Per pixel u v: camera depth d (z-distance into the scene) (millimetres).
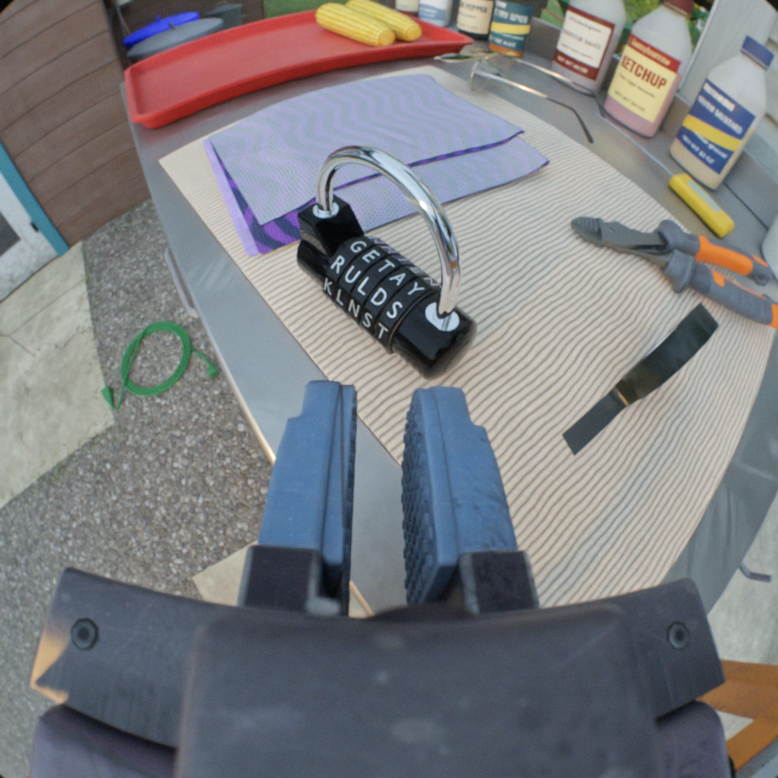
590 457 163
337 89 256
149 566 913
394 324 150
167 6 1873
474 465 69
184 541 954
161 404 1110
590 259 213
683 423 172
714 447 167
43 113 803
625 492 157
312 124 240
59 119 880
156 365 1163
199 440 1073
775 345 208
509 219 221
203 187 227
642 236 210
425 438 75
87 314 1239
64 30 579
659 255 205
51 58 639
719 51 214
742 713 144
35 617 778
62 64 696
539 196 234
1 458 980
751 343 199
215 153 237
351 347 180
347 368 175
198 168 237
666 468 162
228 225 211
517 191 234
